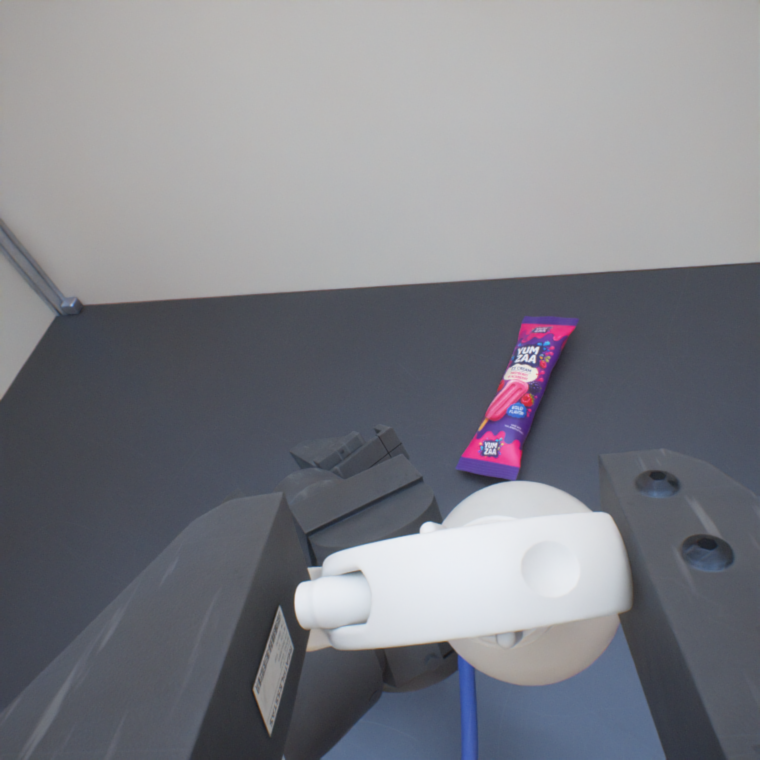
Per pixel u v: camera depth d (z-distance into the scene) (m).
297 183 0.692
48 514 0.682
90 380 0.805
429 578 0.078
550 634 0.129
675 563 0.079
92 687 0.079
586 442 0.588
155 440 0.714
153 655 0.081
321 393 0.702
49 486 0.707
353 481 0.288
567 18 0.522
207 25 0.574
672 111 0.567
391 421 0.655
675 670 0.071
